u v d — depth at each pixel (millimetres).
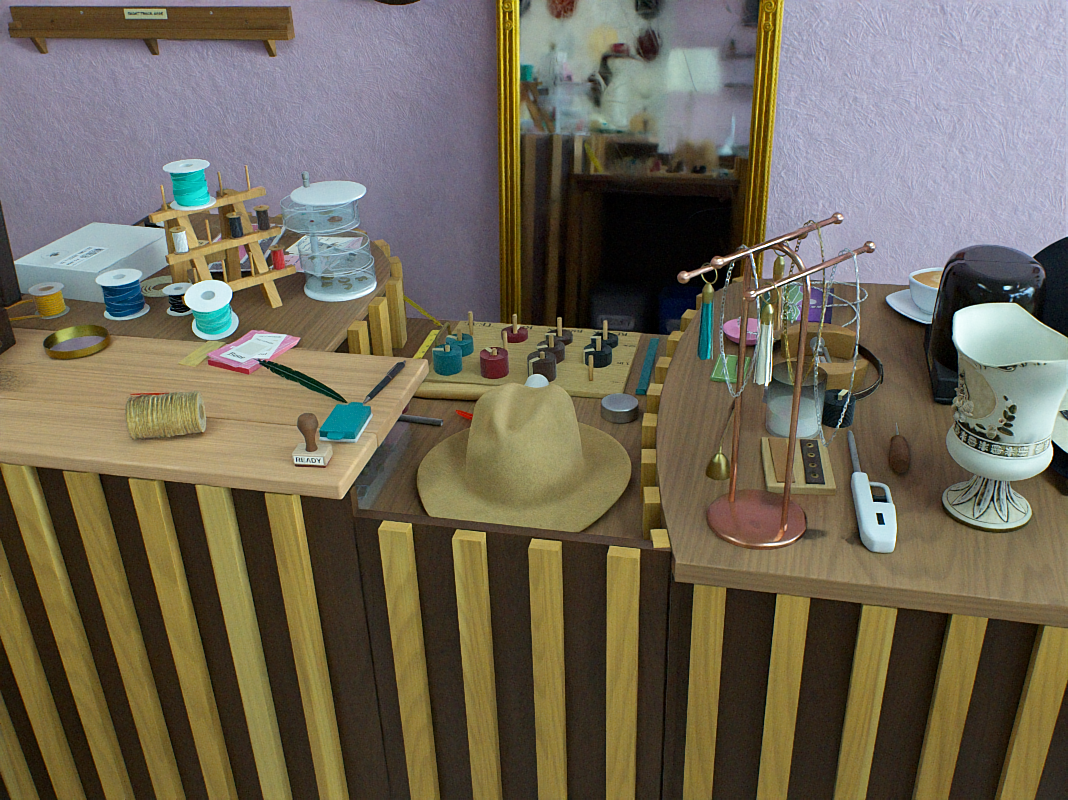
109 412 1521
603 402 1721
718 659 1331
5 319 1706
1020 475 1253
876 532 1276
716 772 1453
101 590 1528
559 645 1380
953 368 1578
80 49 3071
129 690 1621
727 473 1426
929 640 1271
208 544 1437
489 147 2932
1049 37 2493
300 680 1523
